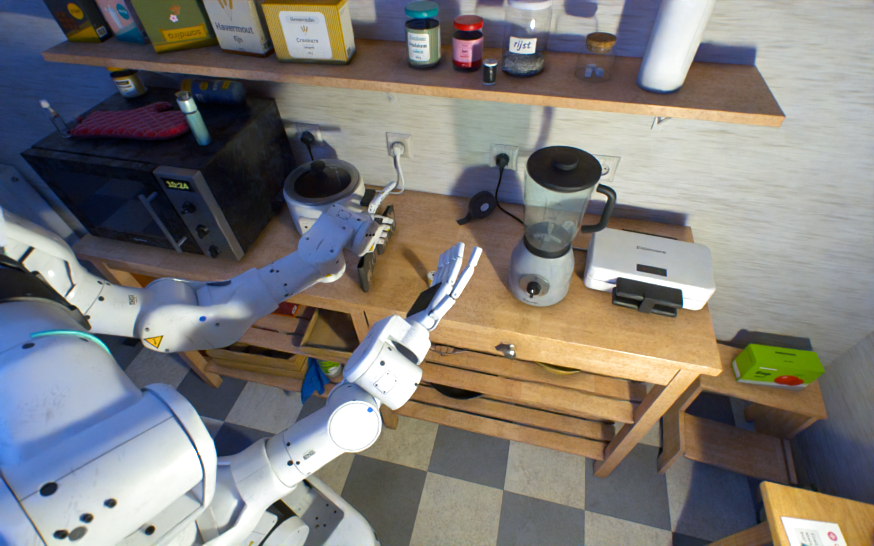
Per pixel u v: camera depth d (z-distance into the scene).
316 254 0.790
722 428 1.549
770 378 1.393
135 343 2.060
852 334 1.432
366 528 1.216
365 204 1.179
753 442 1.514
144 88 1.229
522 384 1.368
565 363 1.094
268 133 1.213
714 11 0.872
